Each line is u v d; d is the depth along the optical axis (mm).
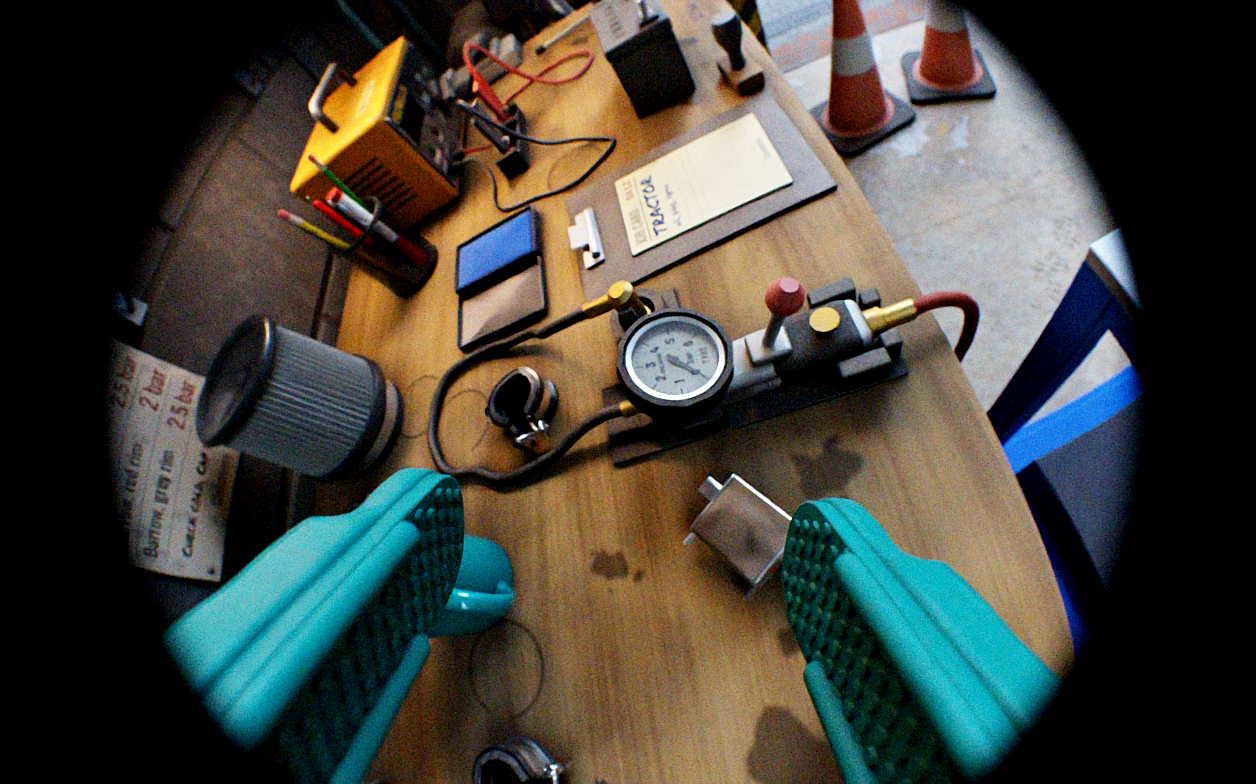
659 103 474
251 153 561
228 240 506
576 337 414
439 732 333
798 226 353
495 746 281
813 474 284
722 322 352
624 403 336
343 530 62
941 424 261
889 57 1323
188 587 364
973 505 239
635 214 428
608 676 295
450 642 358
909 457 263
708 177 404
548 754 290
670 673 279
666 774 257
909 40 1312
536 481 377
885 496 262
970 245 1023
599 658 302
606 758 275
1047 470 567
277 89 626
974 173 1075
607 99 531
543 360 422
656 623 294
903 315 270
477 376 454
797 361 280
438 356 493
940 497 248
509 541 367
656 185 430
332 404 405
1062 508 546
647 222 417
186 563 367
